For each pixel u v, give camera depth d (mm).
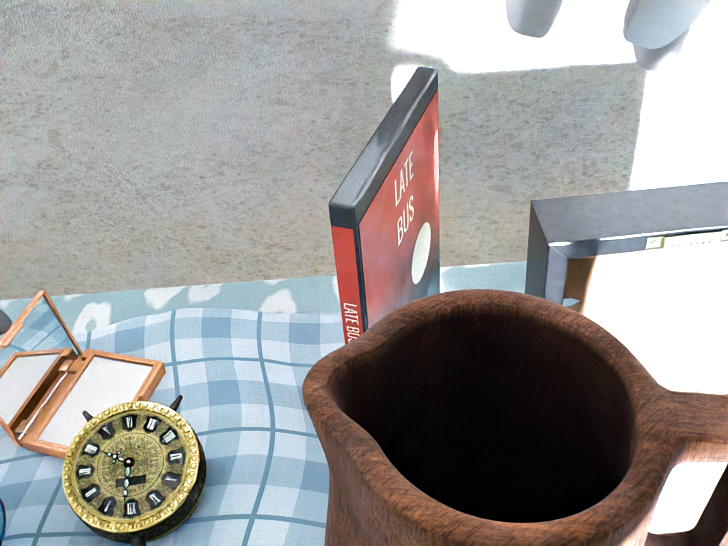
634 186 600
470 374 310
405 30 513
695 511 409
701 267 386
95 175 578
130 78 528
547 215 380
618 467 283
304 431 469
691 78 540
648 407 250
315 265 642
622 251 370
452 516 217
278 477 446
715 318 410
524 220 618
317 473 446
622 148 577
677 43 311
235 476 446
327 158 576
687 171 591
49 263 632
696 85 544
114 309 565
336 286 566
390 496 222
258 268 642
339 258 363
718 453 244
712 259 383
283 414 480
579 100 550
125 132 556
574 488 338
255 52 520
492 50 524
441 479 366
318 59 525
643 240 367
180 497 408
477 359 303
